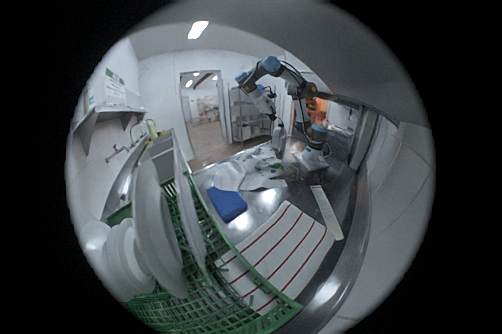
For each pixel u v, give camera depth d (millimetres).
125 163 474
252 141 3125
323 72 100
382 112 111
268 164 498
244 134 2671
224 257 204
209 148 2854
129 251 64
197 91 4874
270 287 97
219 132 4071
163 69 925
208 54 1277
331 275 129
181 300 80
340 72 71
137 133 866
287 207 308
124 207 189
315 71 108
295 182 436
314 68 97
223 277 161
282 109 2699
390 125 130
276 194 389
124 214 192
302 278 150
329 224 263
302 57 72
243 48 1386
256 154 623
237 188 390
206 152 2669
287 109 2578
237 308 98
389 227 60
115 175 320
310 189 398
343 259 142
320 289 109
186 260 190
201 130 4659
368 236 116
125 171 454
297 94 382
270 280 159
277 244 238
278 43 52
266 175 459
